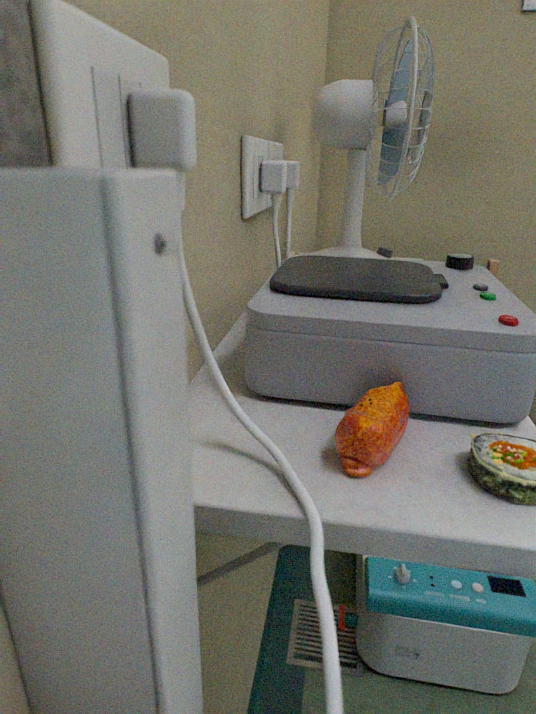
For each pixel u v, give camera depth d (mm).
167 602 176
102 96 203
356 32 1449
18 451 151
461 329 309
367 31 1444
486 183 1544
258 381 354
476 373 316
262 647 1092
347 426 274
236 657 740
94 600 171
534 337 304
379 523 241
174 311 158
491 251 1618
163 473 161
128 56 225
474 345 311
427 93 697
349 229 781
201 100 360
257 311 336
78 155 192
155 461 152
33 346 135
